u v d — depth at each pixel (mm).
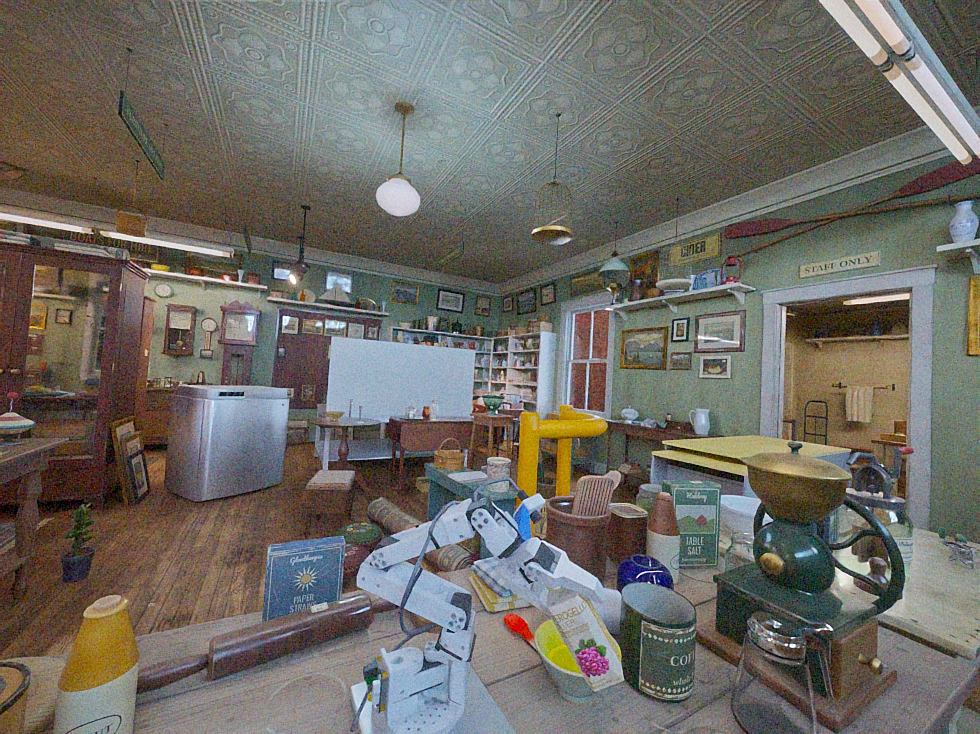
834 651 527
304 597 644
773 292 3434
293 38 2208
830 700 523
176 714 465
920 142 2666
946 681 597
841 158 2989
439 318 7232
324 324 6261
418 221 4765
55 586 1973
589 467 5294
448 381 4627
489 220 4607
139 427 3684
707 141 2904
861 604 597
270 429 3650
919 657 649
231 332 5478
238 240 5673
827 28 1958
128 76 2585
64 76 2621
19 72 2609
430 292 7165
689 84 2371
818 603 580
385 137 3092
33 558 2226
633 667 545
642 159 3183
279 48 2283
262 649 537
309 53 2307
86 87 2717
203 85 2628
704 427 3707
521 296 7076
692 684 536
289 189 4106
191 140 3297
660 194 3743
